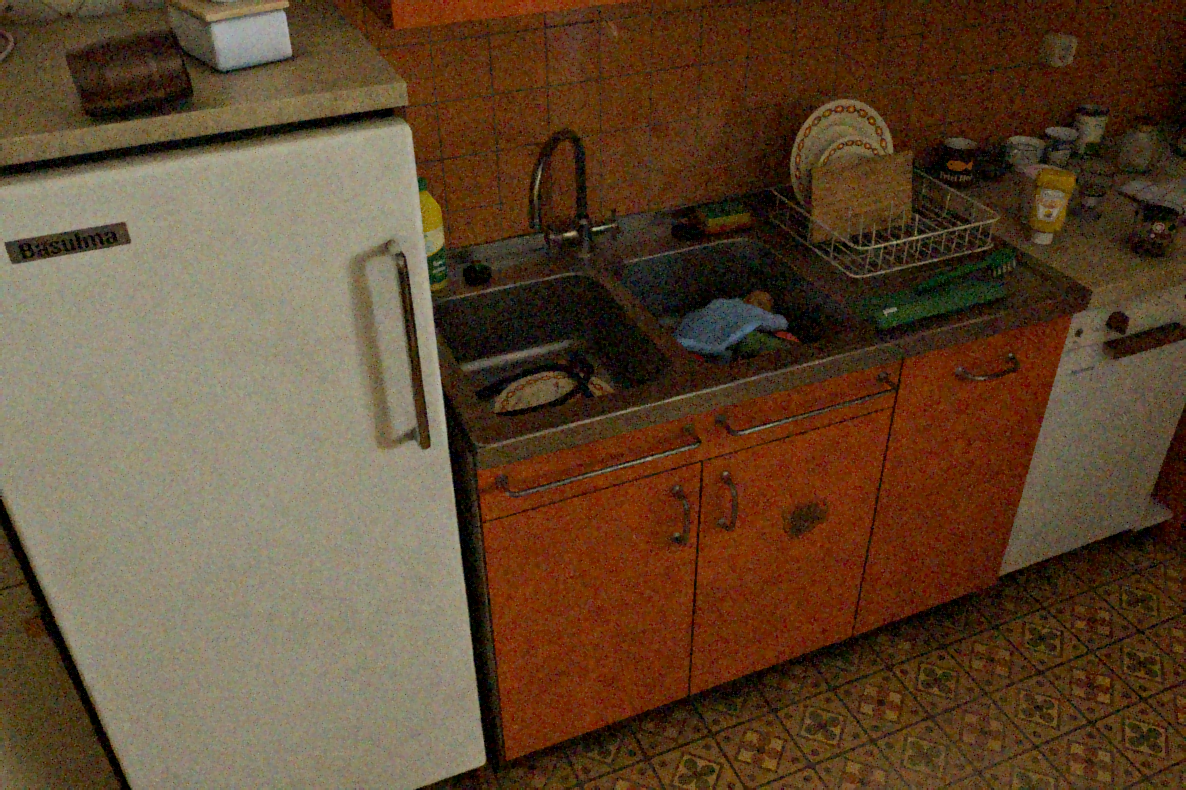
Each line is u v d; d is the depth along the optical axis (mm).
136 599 1464
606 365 1990
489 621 1797
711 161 2155
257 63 1322
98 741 1744
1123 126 2584
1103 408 2189
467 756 1940
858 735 2149
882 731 2157
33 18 1548
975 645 2347
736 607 2021
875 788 2044
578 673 1936
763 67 2086
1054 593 2478
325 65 1323
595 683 1971
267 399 1381
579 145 1919
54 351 1233
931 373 1885
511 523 1669
